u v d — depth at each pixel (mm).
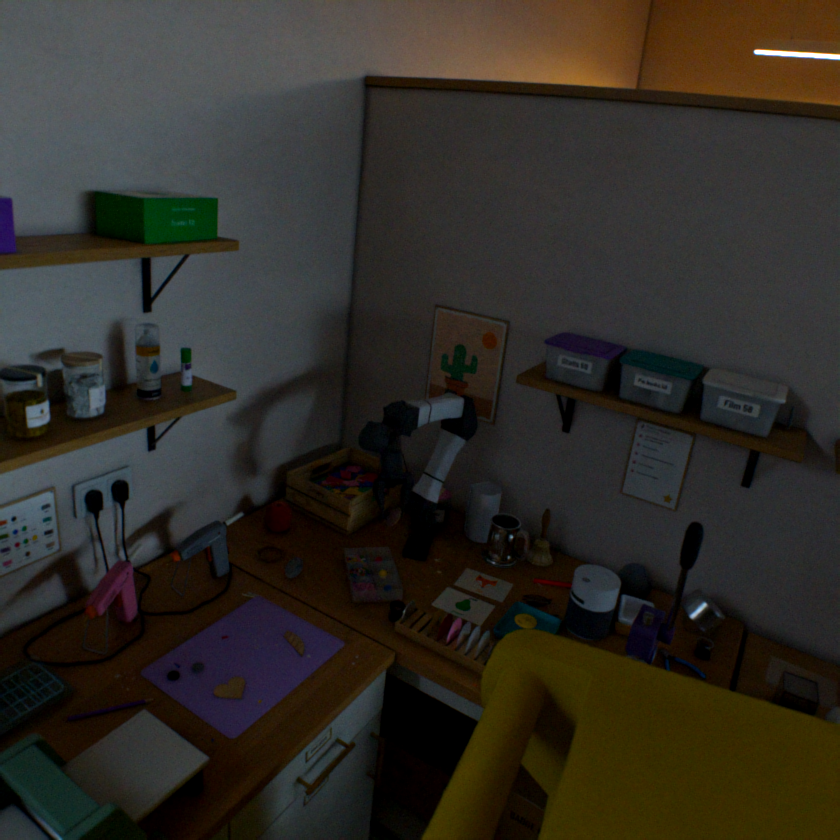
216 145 1575
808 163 1444
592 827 663
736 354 1625
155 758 1089
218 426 1836
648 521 1850
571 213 1759
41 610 1486
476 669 1477
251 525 1955
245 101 1612
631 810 686
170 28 1382
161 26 1363
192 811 1082
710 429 1511
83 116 1275
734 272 1583
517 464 2028
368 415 2288
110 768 1058
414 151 1957
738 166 1522
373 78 1956
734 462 1689
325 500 1982
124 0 1277
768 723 818
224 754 1198
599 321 1790
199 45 1456
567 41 3163
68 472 1461
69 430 1268
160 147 1445
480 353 1999
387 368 2199
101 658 1383
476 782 741
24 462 1155
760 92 3929
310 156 1864
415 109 1922
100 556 1596
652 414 1575
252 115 1644
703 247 1606
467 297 1982
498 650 953
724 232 1573
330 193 1981
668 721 812
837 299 1479
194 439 1770
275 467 2100
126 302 1479
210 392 1547
